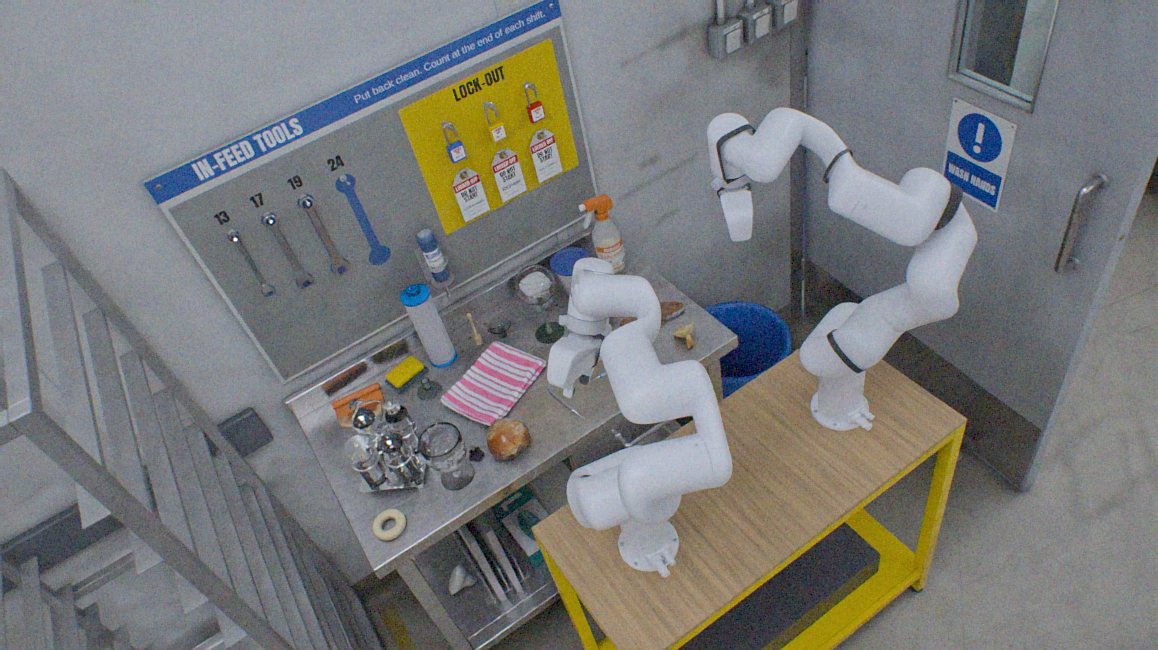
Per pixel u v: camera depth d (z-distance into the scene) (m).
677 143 2.288
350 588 2.389
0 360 1.598
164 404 1.693
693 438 1.208
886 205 1.307
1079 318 1.944
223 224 1.680
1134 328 2.814
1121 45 1.540
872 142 2.306
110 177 1.529
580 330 1.495
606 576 1.655
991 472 2.533
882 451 1.739
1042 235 1.924
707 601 1.577
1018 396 2.269
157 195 1.577
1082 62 1.626
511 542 2.375
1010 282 2.089
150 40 1.443
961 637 2.206
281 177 1.694
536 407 1.929
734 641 2.068
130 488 1.209
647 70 2.090
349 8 1.601
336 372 2.046
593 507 1.342
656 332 1.349
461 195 1.950
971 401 2.466
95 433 1.129
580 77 1.988
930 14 1.907
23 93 1.383
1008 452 2.425
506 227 2.093
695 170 2.387
